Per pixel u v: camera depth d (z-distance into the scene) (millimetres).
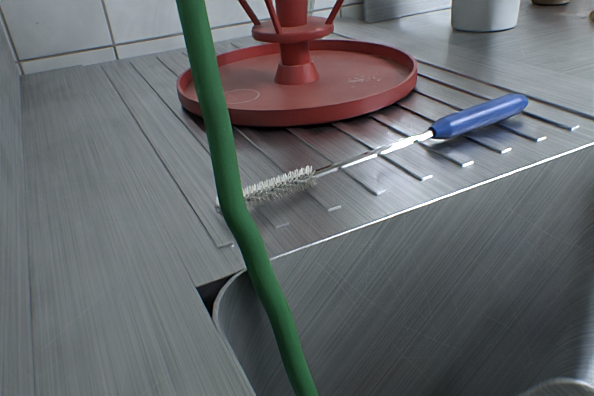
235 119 551
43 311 315
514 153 460
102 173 480
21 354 255
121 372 268
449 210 408
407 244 402
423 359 482
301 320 384
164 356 275
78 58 856
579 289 555
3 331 235
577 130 492
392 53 719
